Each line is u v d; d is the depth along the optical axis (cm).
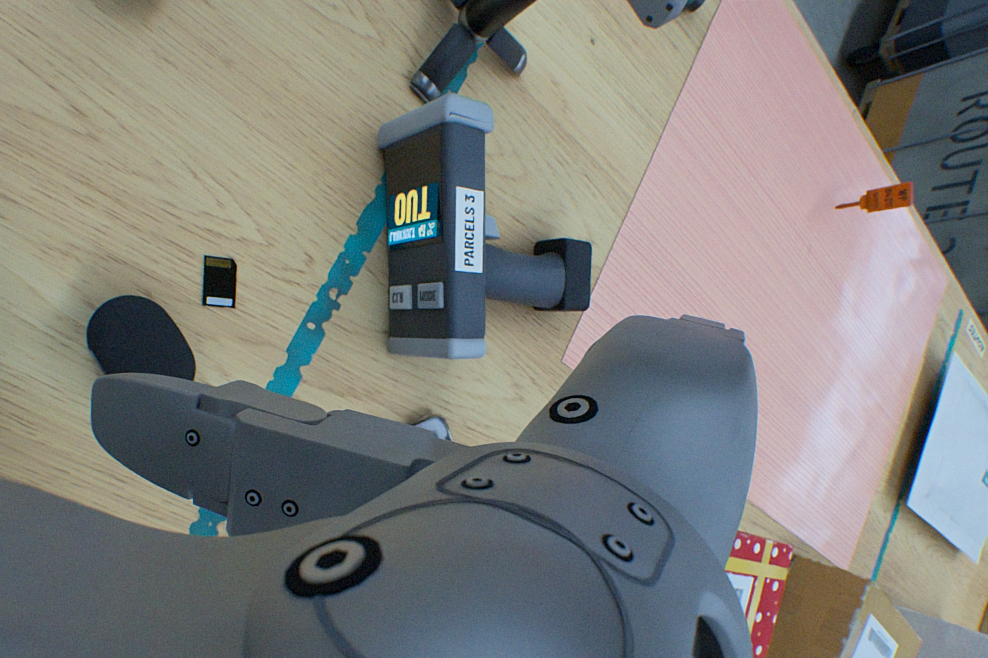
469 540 5.1
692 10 53.5
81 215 32.8
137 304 32.4
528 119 46.9
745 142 60.2
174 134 34.7
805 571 70.6
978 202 152.9
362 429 11.9
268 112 37.2
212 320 36.8
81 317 33.3
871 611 65.8
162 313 33.1
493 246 41.9
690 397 9.9
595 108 50.1
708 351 11.6
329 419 12.1
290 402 12.5
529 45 46.2
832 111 67.4
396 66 41.0
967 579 102.6
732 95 58.5
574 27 48.2
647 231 54.4
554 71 47.7
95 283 33.5
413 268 38.9
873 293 75.9
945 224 157.3
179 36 34.3
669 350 11.4
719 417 9.7
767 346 65.4
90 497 34.4
